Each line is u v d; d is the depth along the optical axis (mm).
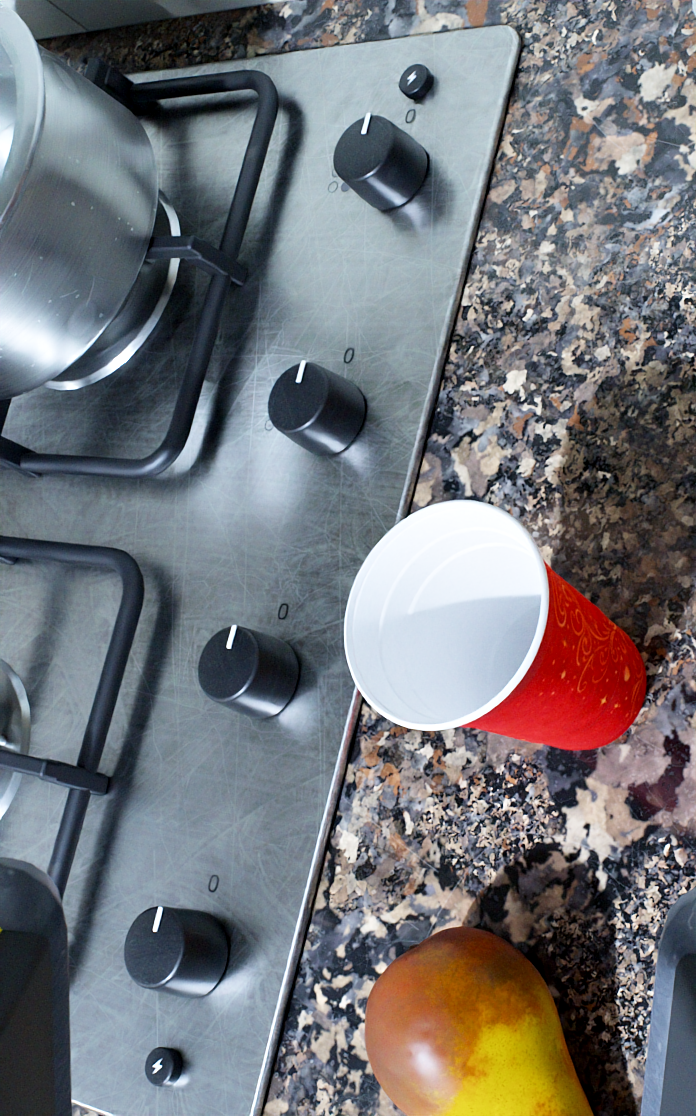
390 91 824
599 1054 620
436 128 799
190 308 856
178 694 782
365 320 787
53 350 814
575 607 601
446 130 795
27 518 877
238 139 875
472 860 675
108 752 795
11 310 785
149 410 850
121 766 788
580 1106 595
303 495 776
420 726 575
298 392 758
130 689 800
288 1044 697
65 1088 103
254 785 741
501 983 592
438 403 756
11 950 95
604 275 726
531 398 728
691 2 744
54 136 772
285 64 872
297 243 828
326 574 754
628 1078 611
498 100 783
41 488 878
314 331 803
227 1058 705
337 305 800
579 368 719
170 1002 730
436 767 698
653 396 694
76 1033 754
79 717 813
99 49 975
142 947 712
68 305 799
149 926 713
